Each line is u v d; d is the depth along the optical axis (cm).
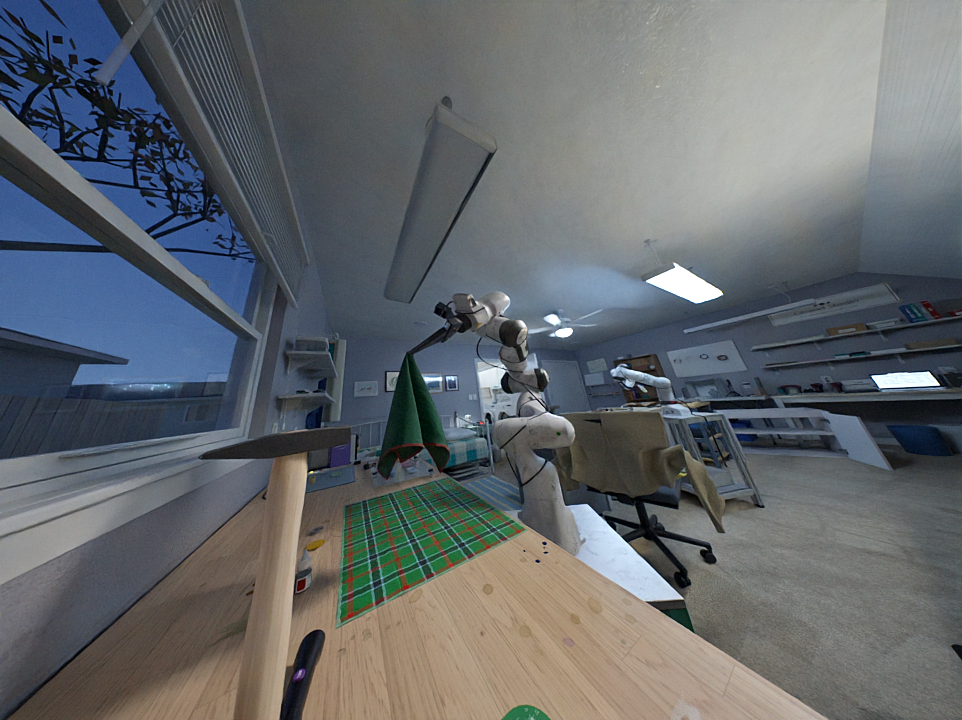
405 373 47.8
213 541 51.0
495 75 79.5
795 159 121.0
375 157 101.8
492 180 117.4
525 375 92.3
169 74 32.9
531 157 107.8
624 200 137.5
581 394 576.3
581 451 130.0
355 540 46.2
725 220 162.8
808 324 299.6
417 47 71.7
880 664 67.6
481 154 72.0
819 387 281.6
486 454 275.0
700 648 22.2
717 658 21.3
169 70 32.5
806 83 89.5
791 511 145.9
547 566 34.6
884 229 180.8
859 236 198.1
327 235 143.7
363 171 107.3
